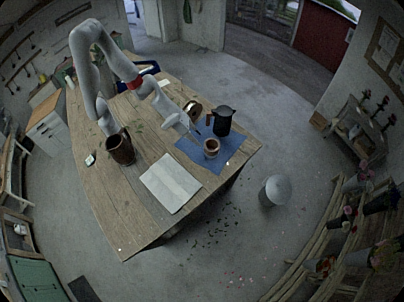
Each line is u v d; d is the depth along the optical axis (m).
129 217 0.645
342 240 1.132
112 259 1.167
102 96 1.127
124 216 0.645
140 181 0.744
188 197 0.693
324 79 3.033
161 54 3.315
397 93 0.630
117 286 0.992
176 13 3.186
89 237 1.263
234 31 4.479
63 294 0.628
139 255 1.232
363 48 0.847
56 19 1.196
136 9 4.120
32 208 1.283
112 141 0.714
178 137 0.882
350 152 1.826
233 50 3.414
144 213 0.660
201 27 3.040
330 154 1.818
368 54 0.823
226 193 1.600
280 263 1.151
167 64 2.996
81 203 1.474
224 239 1.345
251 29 4.863
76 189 1.565
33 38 1.025
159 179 0.739
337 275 0.575
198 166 0.789
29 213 1.219
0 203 0.601
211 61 3.032
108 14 2.072
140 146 0.853
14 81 1.160
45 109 1.331
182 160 0.807
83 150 0.841
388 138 1.061
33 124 1.199
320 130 2.031
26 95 1.660
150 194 0.710
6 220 0.624
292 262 0.995
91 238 1.261
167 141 0.869
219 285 1.078
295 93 2.529
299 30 3.374
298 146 1.897
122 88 1.110
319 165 1.733
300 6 2.624
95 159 0.801
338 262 0.646
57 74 1.839
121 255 0.539
